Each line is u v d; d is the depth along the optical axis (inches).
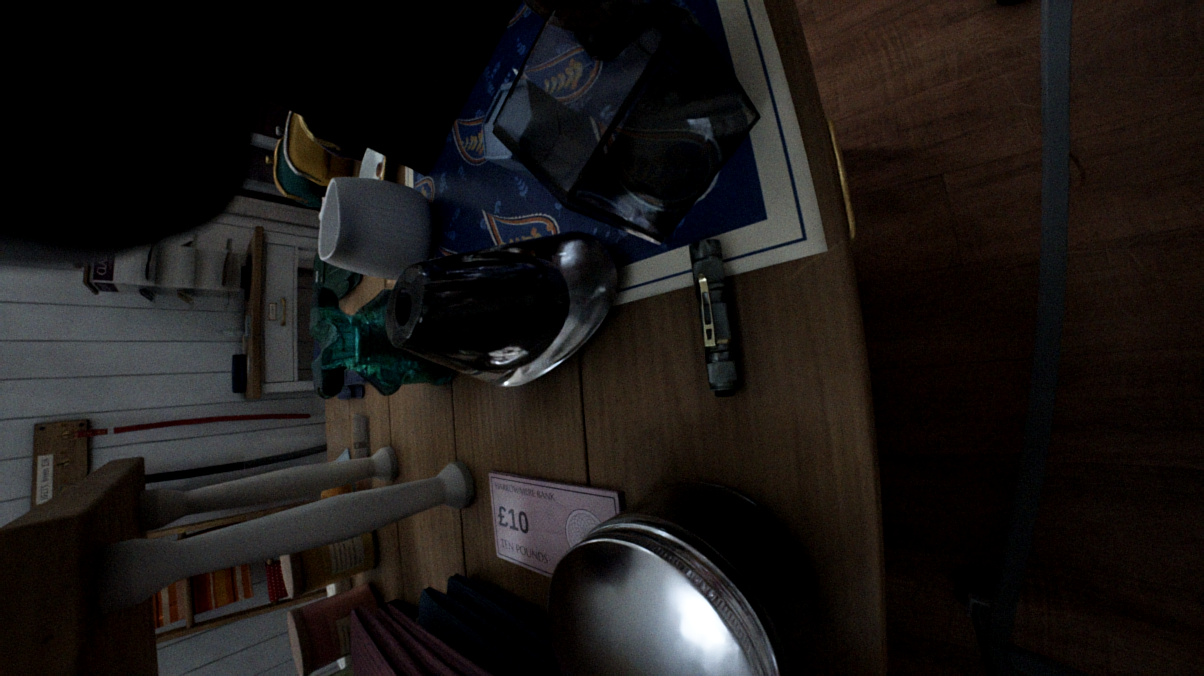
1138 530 19.13
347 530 9.71
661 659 4.68
